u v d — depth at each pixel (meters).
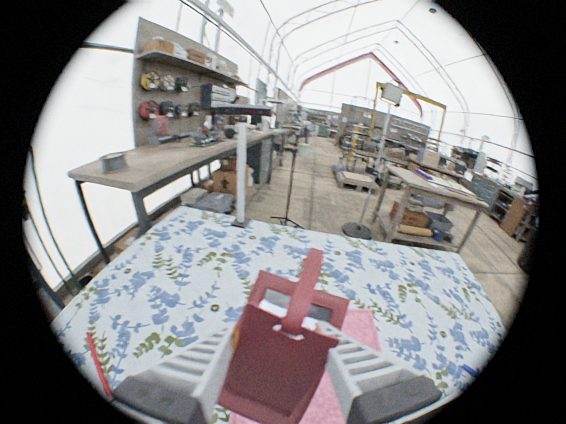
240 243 0.608
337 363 0.061
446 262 0.577
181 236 0.599
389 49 8.361
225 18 2.103
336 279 0.502
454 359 0.244
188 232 0.624
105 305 0.307
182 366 0.055
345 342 0.080
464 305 0.383
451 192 1.403
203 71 1.576
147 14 0.921
